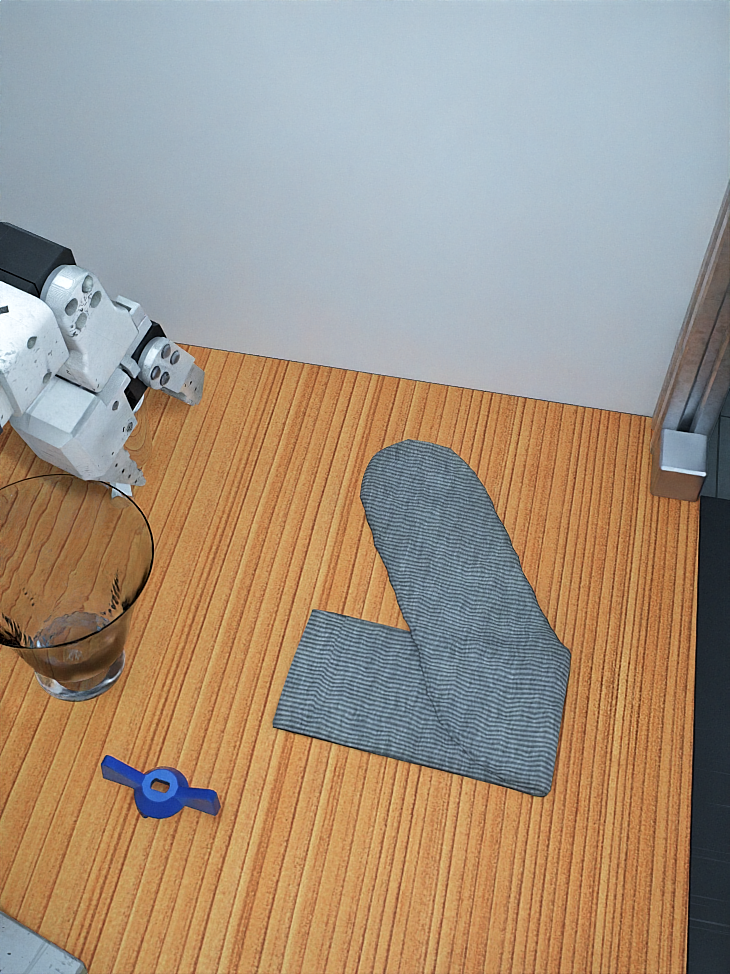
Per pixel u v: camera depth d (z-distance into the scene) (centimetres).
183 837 59.4
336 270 71.2
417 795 60.9
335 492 71.9
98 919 56.9
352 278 71.4
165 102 64.3
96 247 73.3
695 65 57.2
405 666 64.7
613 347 71.9
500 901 57.9
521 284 69.4
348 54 60.1
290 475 72.5
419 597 67.3
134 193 69.5
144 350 52.1
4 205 72.0
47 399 50.1
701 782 62.0
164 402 75.6
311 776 61.4
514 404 76.2
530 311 70.9
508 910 57.7
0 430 43.2
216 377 76.9
